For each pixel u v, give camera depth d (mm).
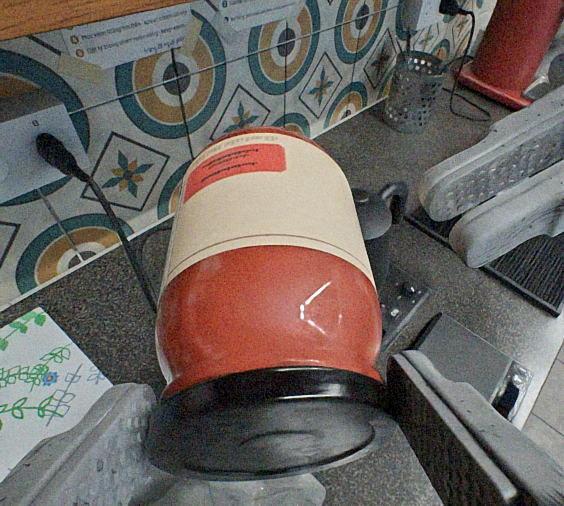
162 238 588
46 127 371
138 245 567
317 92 730
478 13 1100
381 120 886
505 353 554
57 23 185
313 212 127
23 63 360
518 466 66
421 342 520
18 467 75
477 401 89
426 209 143
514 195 123
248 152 141
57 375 445
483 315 589
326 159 158
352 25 698
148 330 495
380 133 853
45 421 414
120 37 410
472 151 134
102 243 545
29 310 488
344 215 141
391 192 492
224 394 88
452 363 503
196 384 92
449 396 91
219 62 524
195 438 99
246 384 88
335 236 126
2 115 347
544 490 60
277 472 135
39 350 458
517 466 66
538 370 545
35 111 357
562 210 121
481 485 68
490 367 507
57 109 369
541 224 129
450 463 81
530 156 138
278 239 114
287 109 691
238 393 87
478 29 1177
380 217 449
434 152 839
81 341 474
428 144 854
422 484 433
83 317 493
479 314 589
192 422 88
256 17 528
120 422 93
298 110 717
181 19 450
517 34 905
